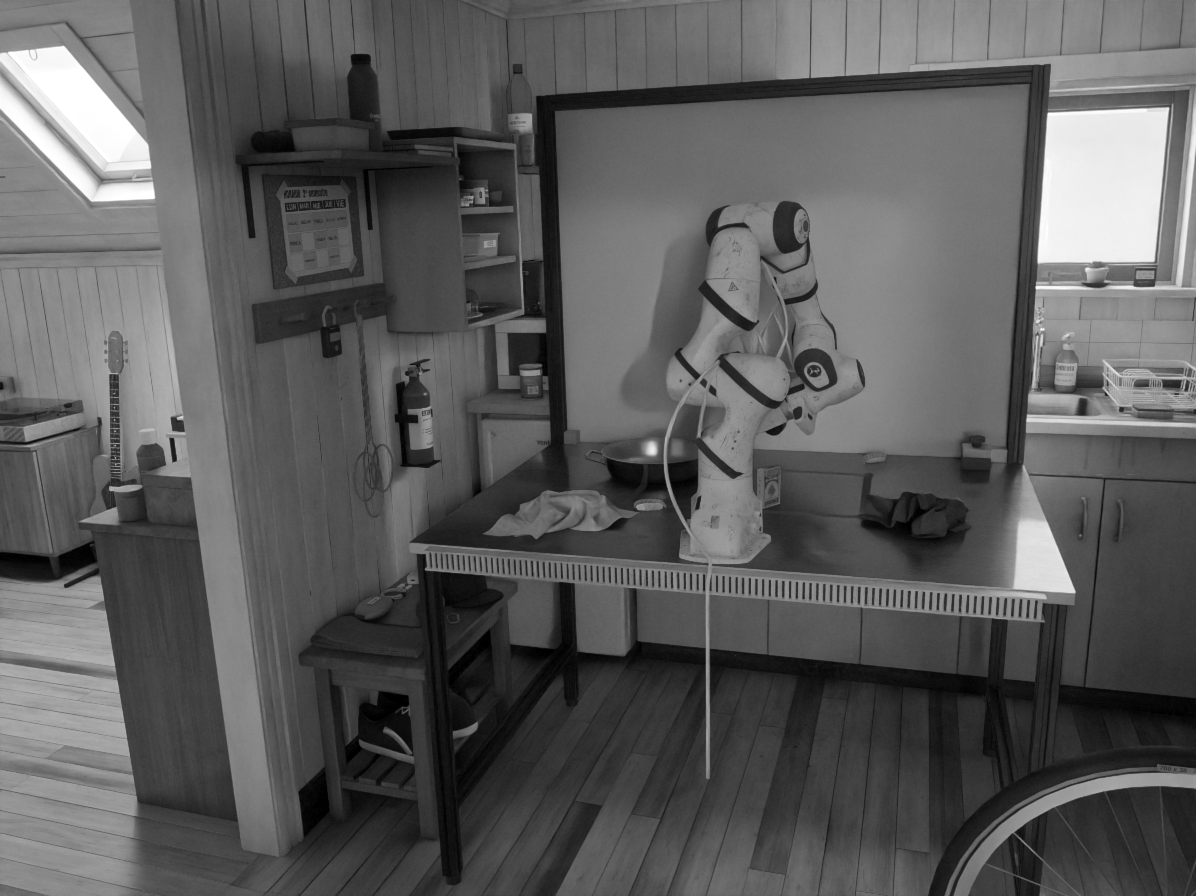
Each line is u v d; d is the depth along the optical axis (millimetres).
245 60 2186
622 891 2274
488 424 3304
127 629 2534
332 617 2624
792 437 2762
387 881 2333
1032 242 2431
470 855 2419
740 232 1944
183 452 4422
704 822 2519
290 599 2439
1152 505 2765
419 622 2607
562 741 2923
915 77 2419
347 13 2562
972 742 2842
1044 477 2835
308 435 2483
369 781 2507
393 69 2797
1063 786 1453
